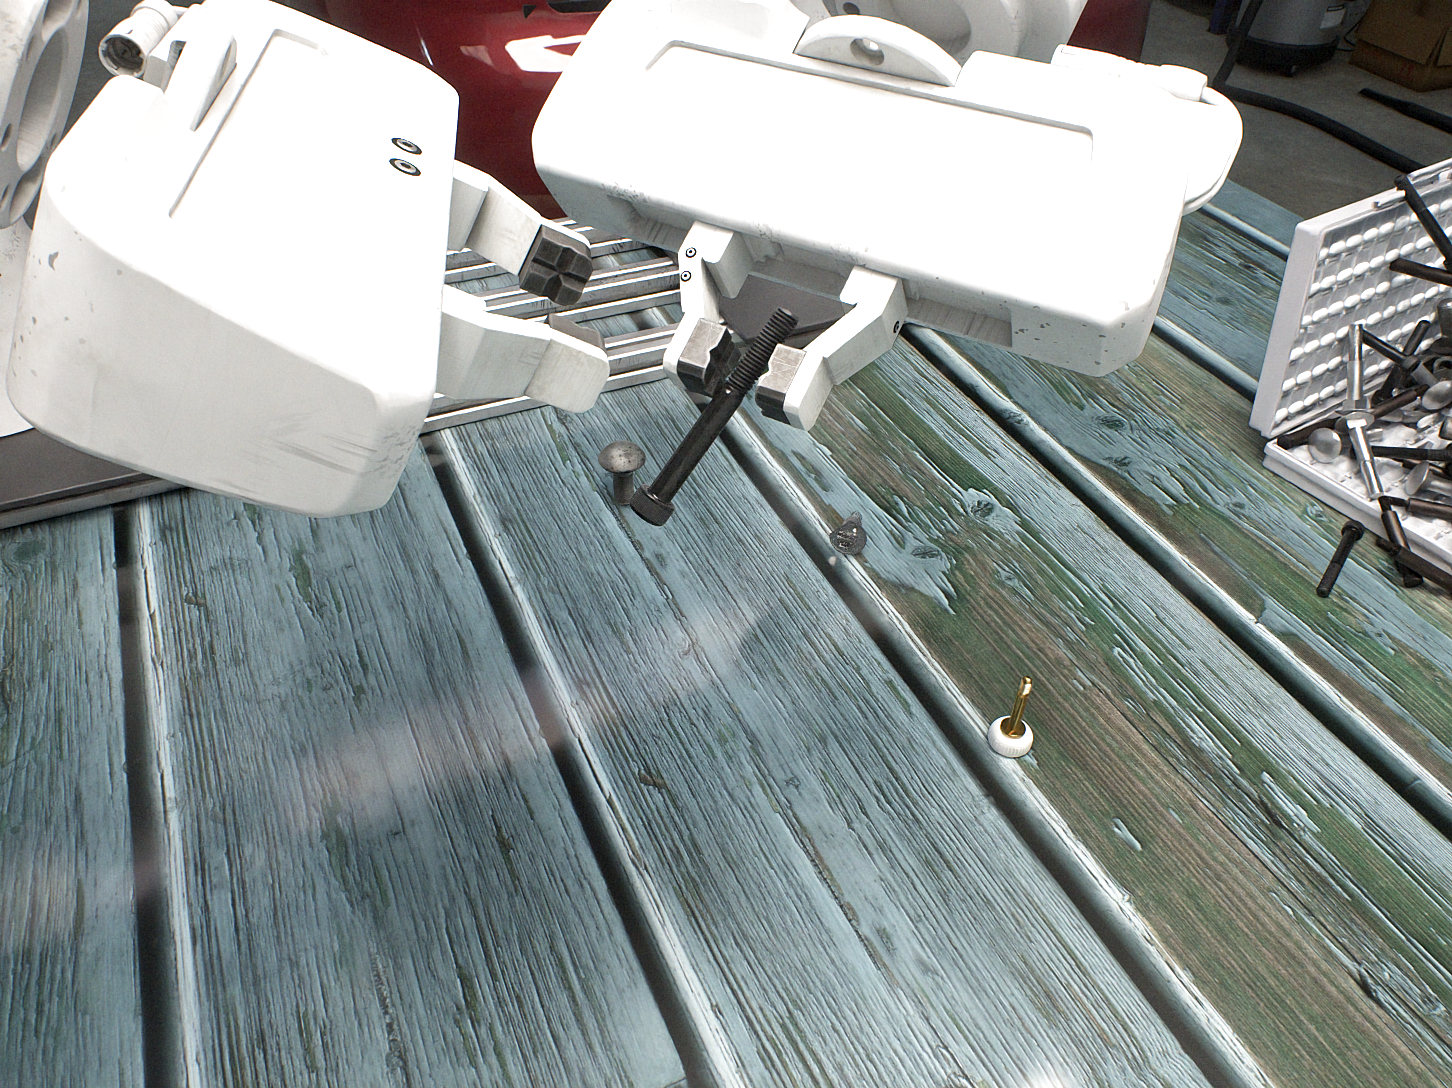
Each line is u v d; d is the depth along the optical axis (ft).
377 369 0.668
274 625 2.168
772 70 1.113
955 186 1.004
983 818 1.860
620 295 3.083
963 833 1.837
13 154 0.801
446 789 1.884
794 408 1.019
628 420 2.717
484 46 5.405
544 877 1.760
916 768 1.936
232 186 0.772
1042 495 2.523
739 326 2.833
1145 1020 1.603
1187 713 2.042
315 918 1.700
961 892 1.754
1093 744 1.983
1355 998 1.634
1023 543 2.395
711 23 1.126
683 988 1.626
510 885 1.749
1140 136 0.969
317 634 2.152
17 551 2.317
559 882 1.754
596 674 2.087
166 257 0.619
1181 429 2.731
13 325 2.355
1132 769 1.943
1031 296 0.954
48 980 1.618
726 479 2.546
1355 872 1.795
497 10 5.343
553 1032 1.574
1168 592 2.287
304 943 1.669
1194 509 2.495
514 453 2.606
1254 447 2.679
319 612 2.198
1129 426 2.737
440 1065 1.536
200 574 2.274
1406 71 11.573
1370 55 11.913
